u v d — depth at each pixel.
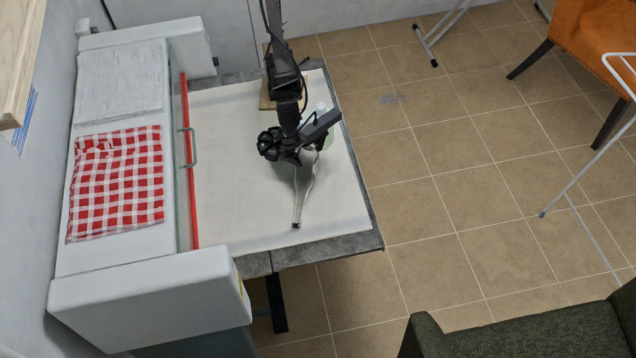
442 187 2.383
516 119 2.607
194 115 1.602
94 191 1.199
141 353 1.370
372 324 2.014
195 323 1.236
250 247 1.307
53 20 1.492
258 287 2.137
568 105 2.643
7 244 1.013
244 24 2.232
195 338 1.360
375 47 3.006
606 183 2.342
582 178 2.367
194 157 1.370
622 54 1.472
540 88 2.728
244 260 1.289
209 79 1.701
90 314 1.077
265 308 2.079
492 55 2.905
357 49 3.004
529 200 2.312
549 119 2.594
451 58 2.910
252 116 1.585
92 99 1.385
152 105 1.356
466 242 2.204
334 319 2.035
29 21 0.778
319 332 2.007
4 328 0.945
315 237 1.314
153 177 1.215
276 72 1.238
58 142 1.358
